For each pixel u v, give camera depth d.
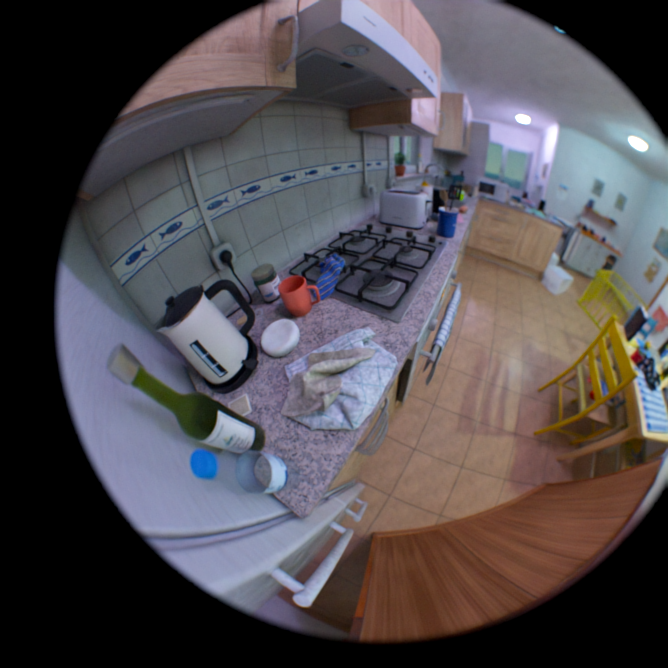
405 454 0.940
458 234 0.942
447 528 0.530
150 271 0.241
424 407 1.158
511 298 1.942
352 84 0.313
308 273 0.659
